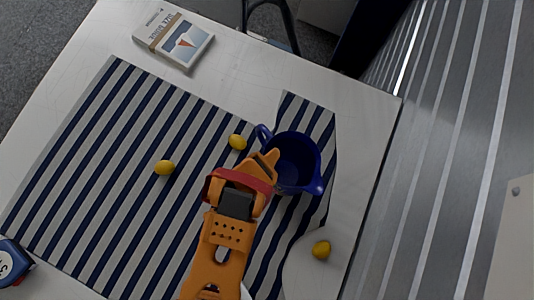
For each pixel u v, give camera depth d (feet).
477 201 1.100
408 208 1.636
